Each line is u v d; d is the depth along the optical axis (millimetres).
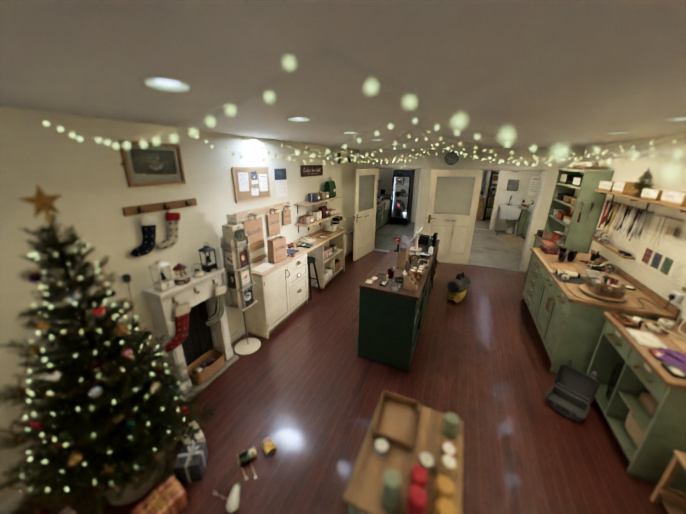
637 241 2858
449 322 3693
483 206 10169
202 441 2049
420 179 5764
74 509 1687
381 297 2687
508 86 1012
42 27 586
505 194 8326
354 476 1178
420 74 881
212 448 2051
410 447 1273
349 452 2029
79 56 747
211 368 2671
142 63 798
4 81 989
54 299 1439
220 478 1858
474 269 5541
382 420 1433
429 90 1074
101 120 1824
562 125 2031
